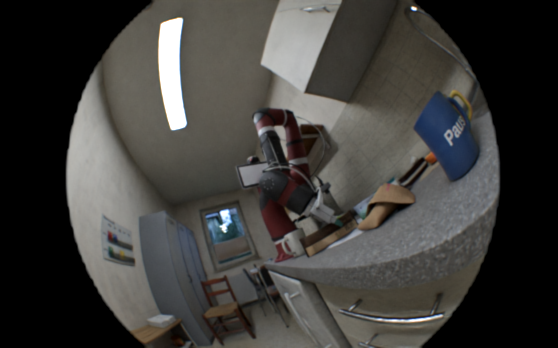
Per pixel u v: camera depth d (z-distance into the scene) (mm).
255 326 941
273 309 1267
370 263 100
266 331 796
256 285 1679
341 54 364
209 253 2167
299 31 365
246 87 1311
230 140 1877
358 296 153
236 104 1445
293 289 350
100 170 357
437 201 82
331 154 858
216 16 452
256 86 1354
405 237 91
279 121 684
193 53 686
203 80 991
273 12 601
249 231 2706
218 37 672
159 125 1059
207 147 1758
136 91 557
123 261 394
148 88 650
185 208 2460
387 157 517
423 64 175
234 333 772
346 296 182
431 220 69
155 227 1055
